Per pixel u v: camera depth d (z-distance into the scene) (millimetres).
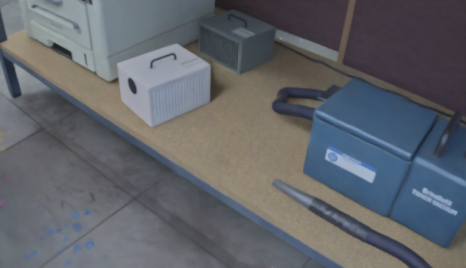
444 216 617
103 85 980
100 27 887
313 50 1616
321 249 659
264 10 1272
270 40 1065
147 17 976
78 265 822
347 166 696
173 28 1066
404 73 1082
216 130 869
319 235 671
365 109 693
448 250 654
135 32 968
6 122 1169
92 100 930
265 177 769
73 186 991
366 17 1073
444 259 640
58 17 988
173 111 881
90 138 1134
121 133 896
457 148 626
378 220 701
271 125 892
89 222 910
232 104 945
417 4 968
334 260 652
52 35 1043
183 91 869
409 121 675
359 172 686
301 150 834
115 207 950
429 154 611
